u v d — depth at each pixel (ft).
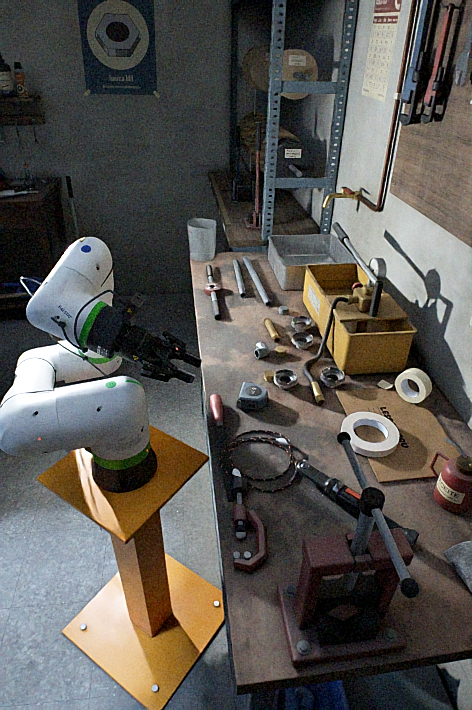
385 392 3.861
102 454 3.270
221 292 5.386
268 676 2.090
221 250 11.059
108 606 5.036
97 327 2.948
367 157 5.166
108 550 5.656
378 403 3.739
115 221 10.348
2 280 10.656
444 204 3.621
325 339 4.194
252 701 2.439
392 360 3.992
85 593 5.191
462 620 2.313
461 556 2.544
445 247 3.744
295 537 2.713
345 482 3.068
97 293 3.223
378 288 3.830
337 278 5.104
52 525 5.928
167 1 8.236
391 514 2.859
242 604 2.373
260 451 3.291
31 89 8.721
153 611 4.577
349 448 2.013
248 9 8.463
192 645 4.721
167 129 9.443
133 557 3.995
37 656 4.612
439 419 3.612
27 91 8.434
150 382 8.513
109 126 9.268
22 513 6.065
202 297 5.270
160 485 3.497
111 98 8.995
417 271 4.218
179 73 8.909
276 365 4.182
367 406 3.705
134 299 2.893
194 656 4.631
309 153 6.400
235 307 5.086
